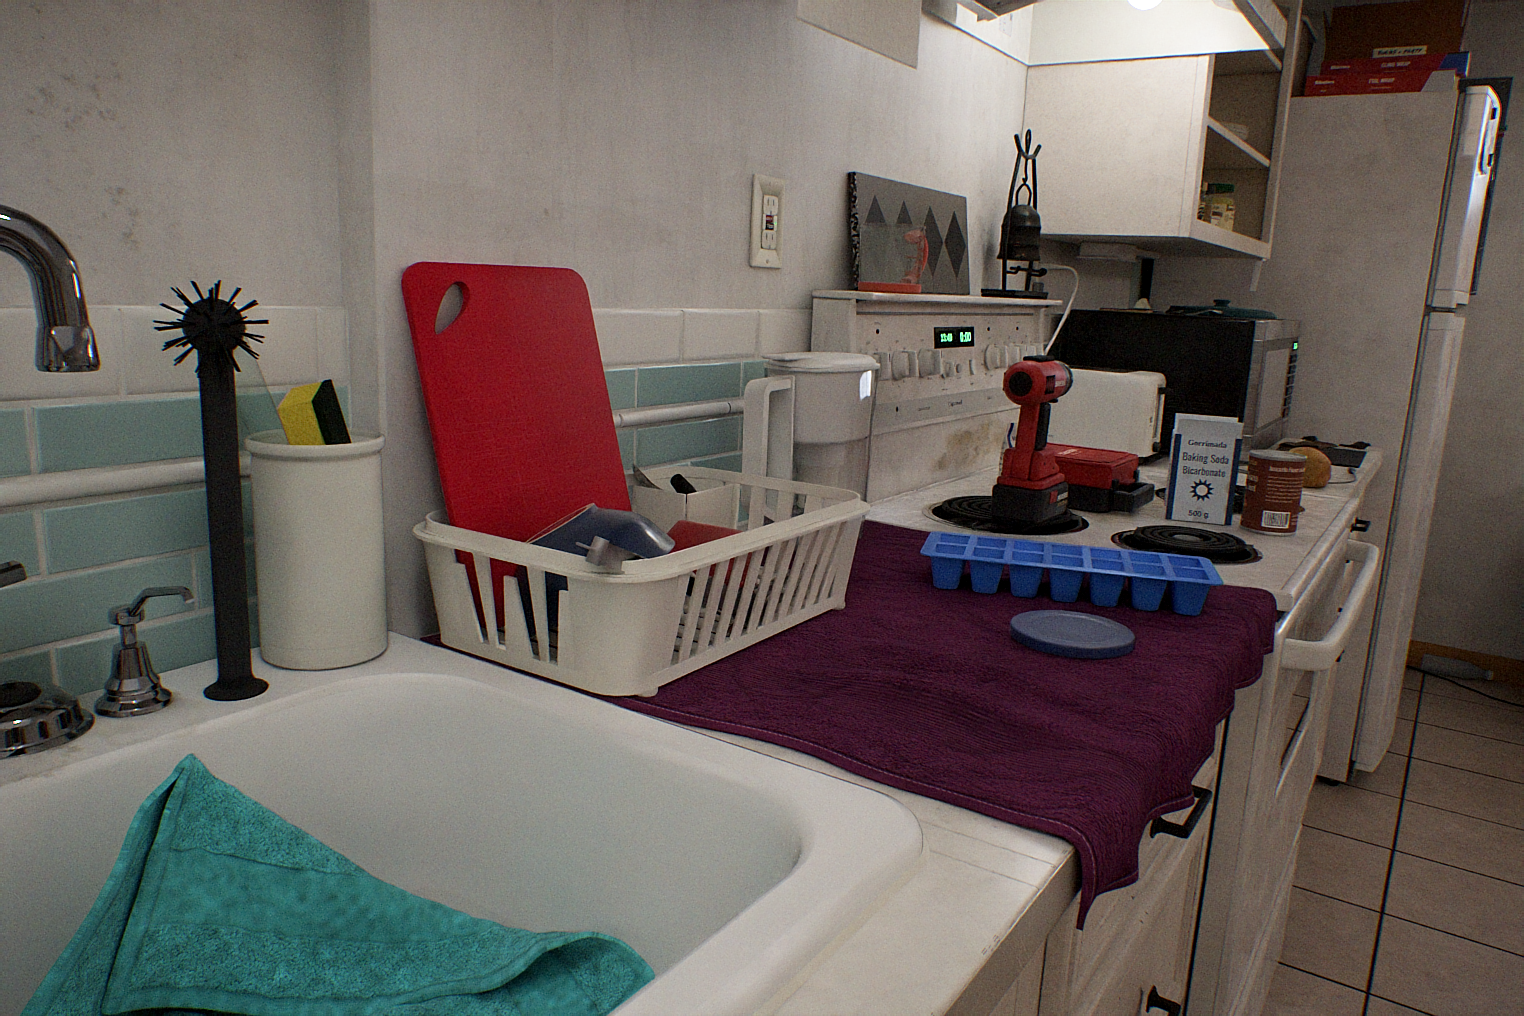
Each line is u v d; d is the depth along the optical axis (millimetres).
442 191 887
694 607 827
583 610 779
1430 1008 1897
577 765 718
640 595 770
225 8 765
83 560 732
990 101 1883
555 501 957
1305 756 1711
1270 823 1399
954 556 1102
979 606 1071
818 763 713
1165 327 2145
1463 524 3617
